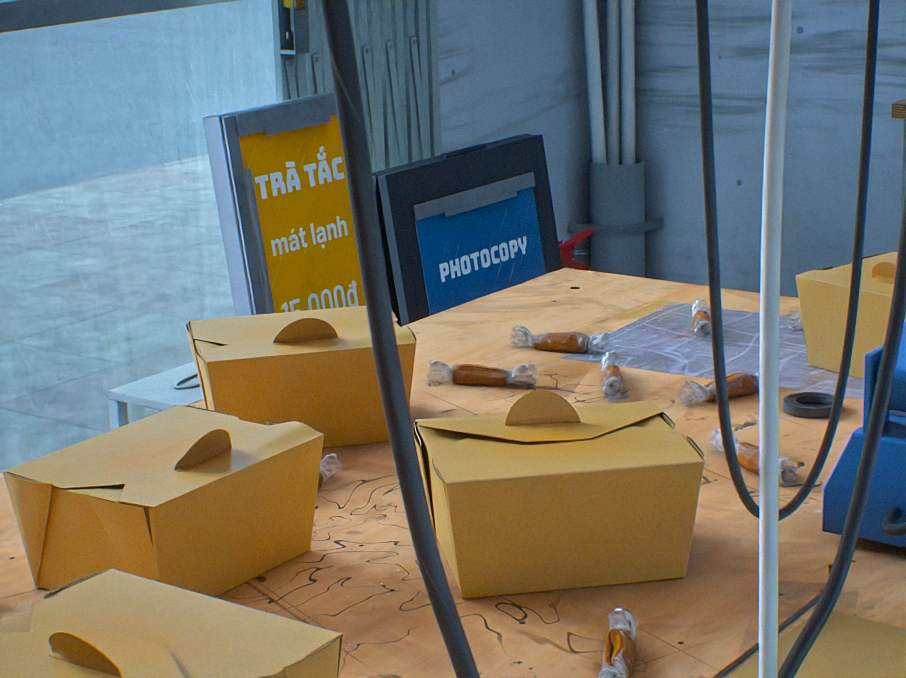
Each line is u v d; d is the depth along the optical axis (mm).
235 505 954
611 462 943
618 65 3451
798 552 993
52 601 795
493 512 932
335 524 1055
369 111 2981
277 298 2420
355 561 1001
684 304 1506
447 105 3149
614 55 3445
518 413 1004
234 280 2388
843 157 3265
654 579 961
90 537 937
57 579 966
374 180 2668
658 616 919
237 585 972
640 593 947
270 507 979
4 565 1010
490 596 950
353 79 464
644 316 1473
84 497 927
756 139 3358
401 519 1059
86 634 759
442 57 3121
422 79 3079
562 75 3414
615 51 3443
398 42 3016
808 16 3243
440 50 3114
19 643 753
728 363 1340
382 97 3016
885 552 988
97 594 800
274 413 1169
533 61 3334
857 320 1278
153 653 737
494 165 2856
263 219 2400
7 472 958
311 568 993
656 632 901
